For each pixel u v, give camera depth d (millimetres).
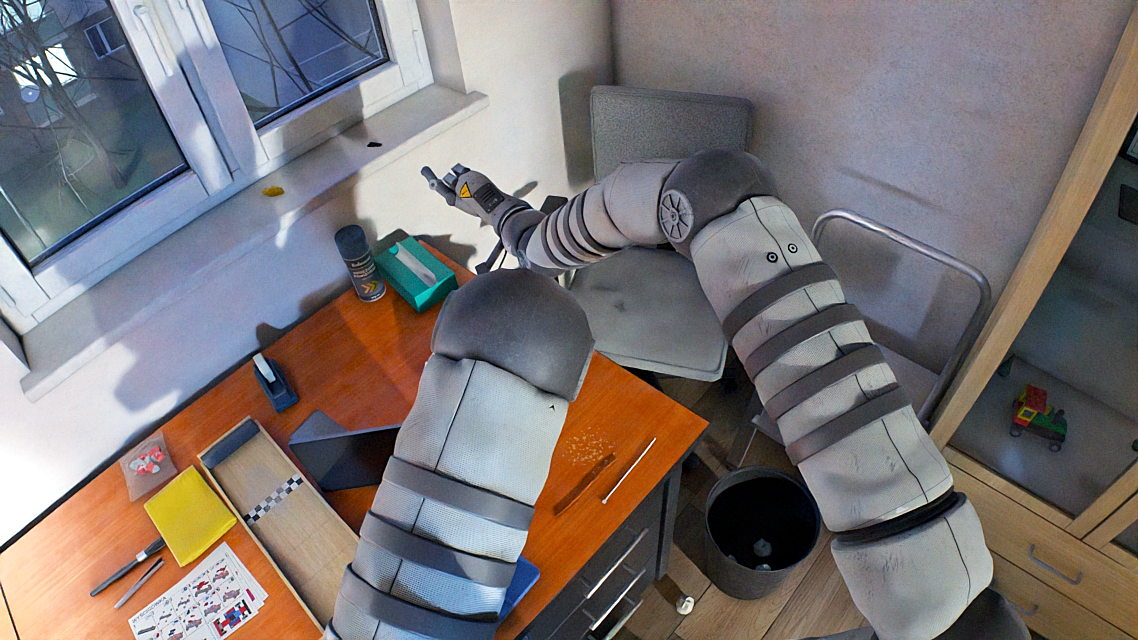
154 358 1184
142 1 945
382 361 1298
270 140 1276
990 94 1153
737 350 489
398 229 1535
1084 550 1112
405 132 1395
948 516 382
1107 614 1144
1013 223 1274
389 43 1401
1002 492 1204
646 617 1598
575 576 968
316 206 1269
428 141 1475
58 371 989
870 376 425
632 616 1604
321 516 1057
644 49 1733
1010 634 360
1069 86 1025
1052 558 1190
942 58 1183
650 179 562
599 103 1602
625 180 599
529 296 384
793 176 1646
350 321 1385
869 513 399
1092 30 936
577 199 695
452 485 347
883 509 394
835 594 1581
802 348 439
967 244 1390
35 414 1026
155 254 1182
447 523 342
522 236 868
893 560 384
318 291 1436
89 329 1050
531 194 1855
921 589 373
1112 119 696
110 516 1082
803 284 451
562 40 1643
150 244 1194
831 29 1322
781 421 458
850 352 429
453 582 337
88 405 1108
